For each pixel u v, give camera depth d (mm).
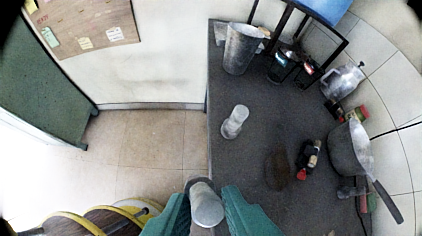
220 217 58
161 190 835
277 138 214
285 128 228
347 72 229
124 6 299
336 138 207
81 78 592
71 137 618
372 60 181
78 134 700
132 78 739
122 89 819
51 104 405
